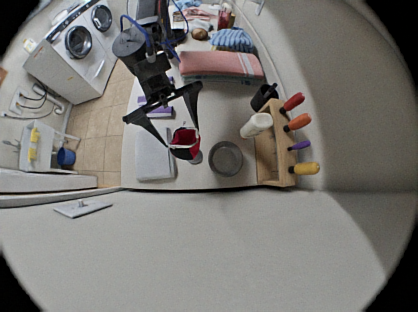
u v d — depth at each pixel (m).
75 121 1.330
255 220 0.153
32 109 0.517
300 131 0.338
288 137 0.316
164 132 0.425
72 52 0.539
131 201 0.271
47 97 0.733
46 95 0.692
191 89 0.202
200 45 0.523
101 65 1.146
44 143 0.630
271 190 0.377
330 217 0.094
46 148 0.665
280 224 0.124
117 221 0.139
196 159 0.426
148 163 0.396
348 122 0.153
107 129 1.347
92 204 0.175
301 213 0.139
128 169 0.416
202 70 0.402
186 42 0.524
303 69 0.261
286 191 0.322
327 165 0.230
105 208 0.184
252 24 0.456
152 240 0.106
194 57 0.404
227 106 0.471
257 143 0.441
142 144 0.407
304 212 0.139
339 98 0.165
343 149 0.176
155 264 0.068
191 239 0.114
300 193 0.262
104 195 0.298
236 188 0.513
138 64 0.113
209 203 0.278
